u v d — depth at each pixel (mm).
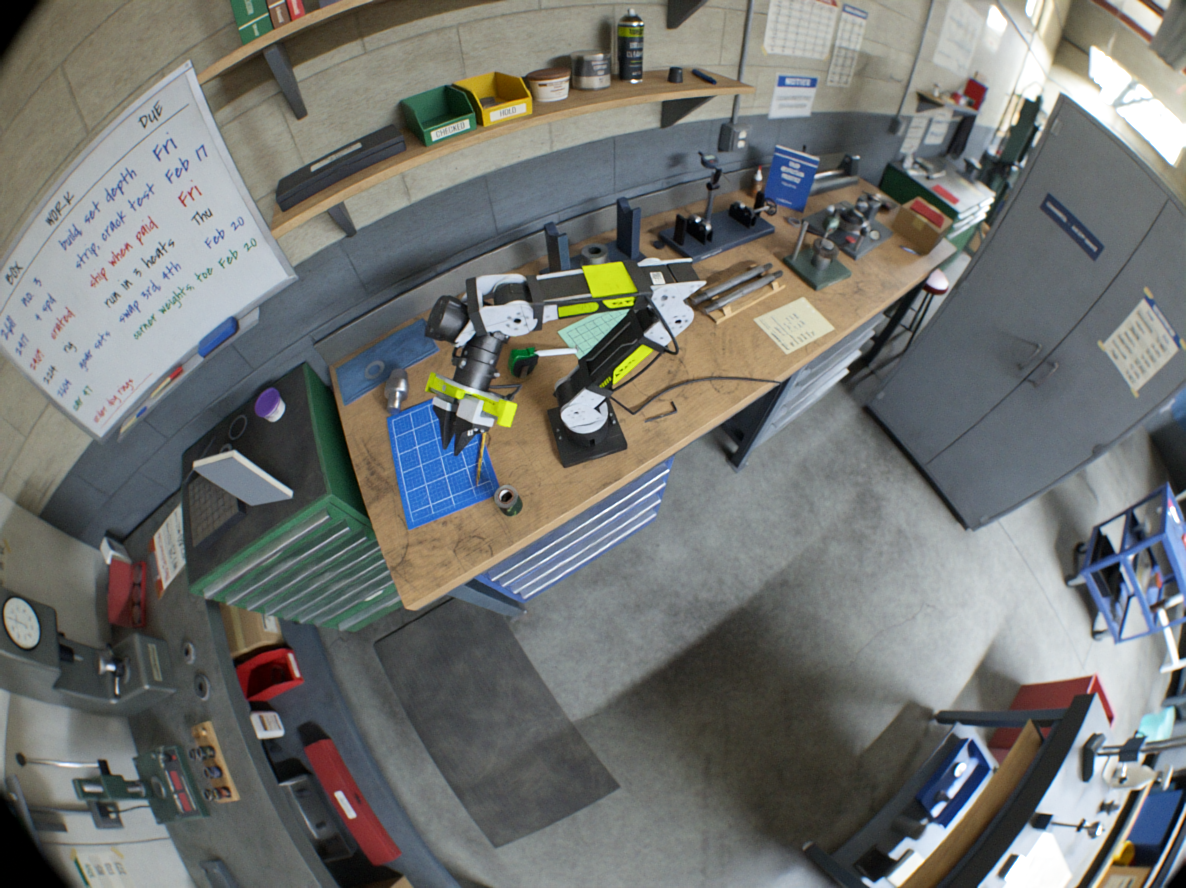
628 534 1550
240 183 523
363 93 576
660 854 1010
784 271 1194
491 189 964
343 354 1016
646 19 747
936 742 1125
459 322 521
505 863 968
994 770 849
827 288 1163
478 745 1233
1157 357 485
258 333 807
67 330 331
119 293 426
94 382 458
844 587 1548
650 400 939
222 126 413
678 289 571
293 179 543
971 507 1516
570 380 774
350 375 985
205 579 634
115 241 355
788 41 966
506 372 987
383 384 974
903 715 1225
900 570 1565
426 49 576
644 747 1258
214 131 401
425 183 840
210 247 563
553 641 1470
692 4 676
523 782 1166
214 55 288
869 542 1643
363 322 990
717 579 1592
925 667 1322
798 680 1364
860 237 1185
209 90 335
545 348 1024
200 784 405
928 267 1280
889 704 1262
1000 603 1415
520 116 666
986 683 1219
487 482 841
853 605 1505
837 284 1177
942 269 2554
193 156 401
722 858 983
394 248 922
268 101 449
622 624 1507
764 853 977
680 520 1722
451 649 1427
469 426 553
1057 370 908
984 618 1391
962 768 879
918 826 719
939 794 842
